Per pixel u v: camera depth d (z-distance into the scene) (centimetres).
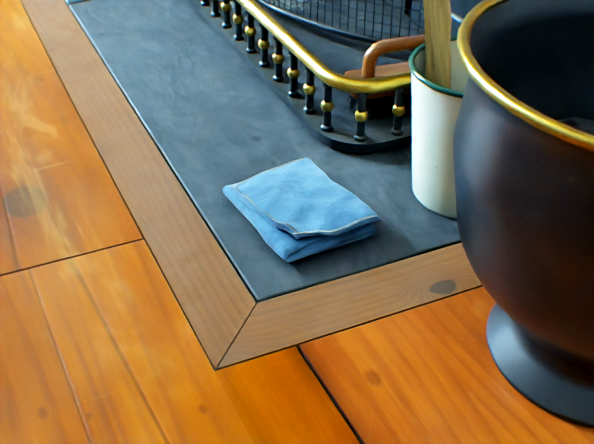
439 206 70.9
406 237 69.1
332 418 54.2
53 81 90.3
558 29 56.7
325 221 67.1
